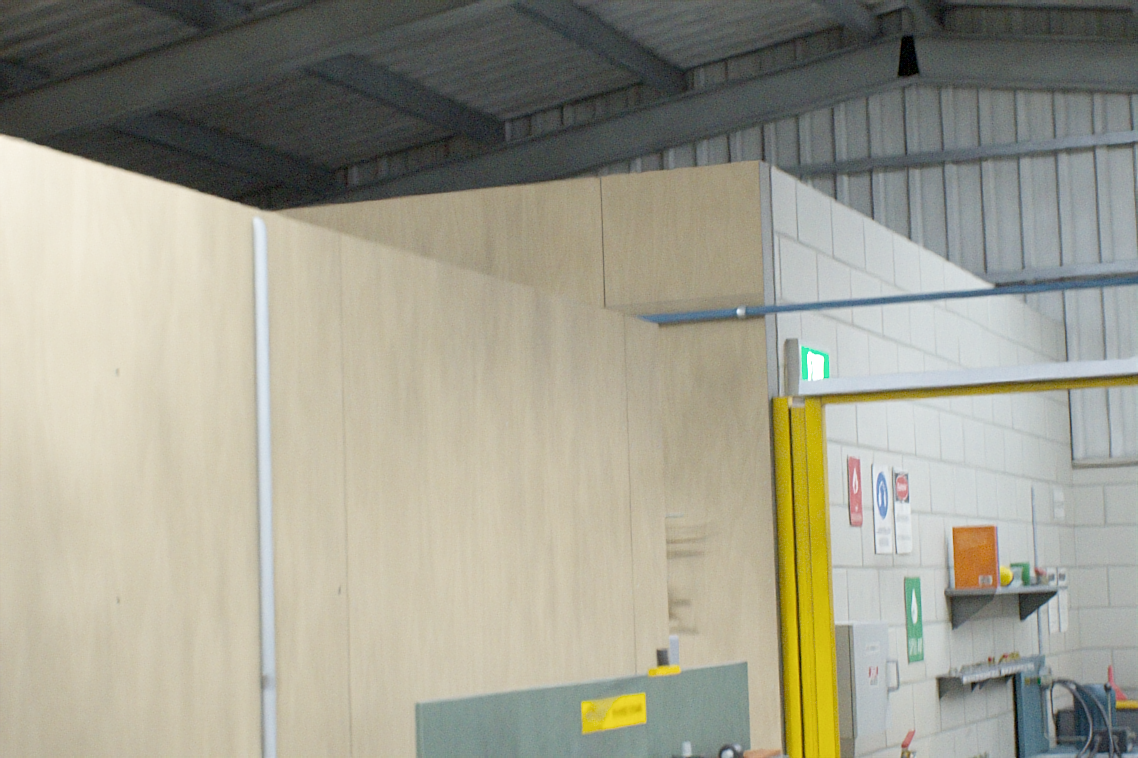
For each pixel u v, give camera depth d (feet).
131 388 9.442
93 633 9.075
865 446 24.819
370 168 42.112
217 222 10.172
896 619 25.576
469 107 39.780
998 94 37.708
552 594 13.462
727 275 21.904
